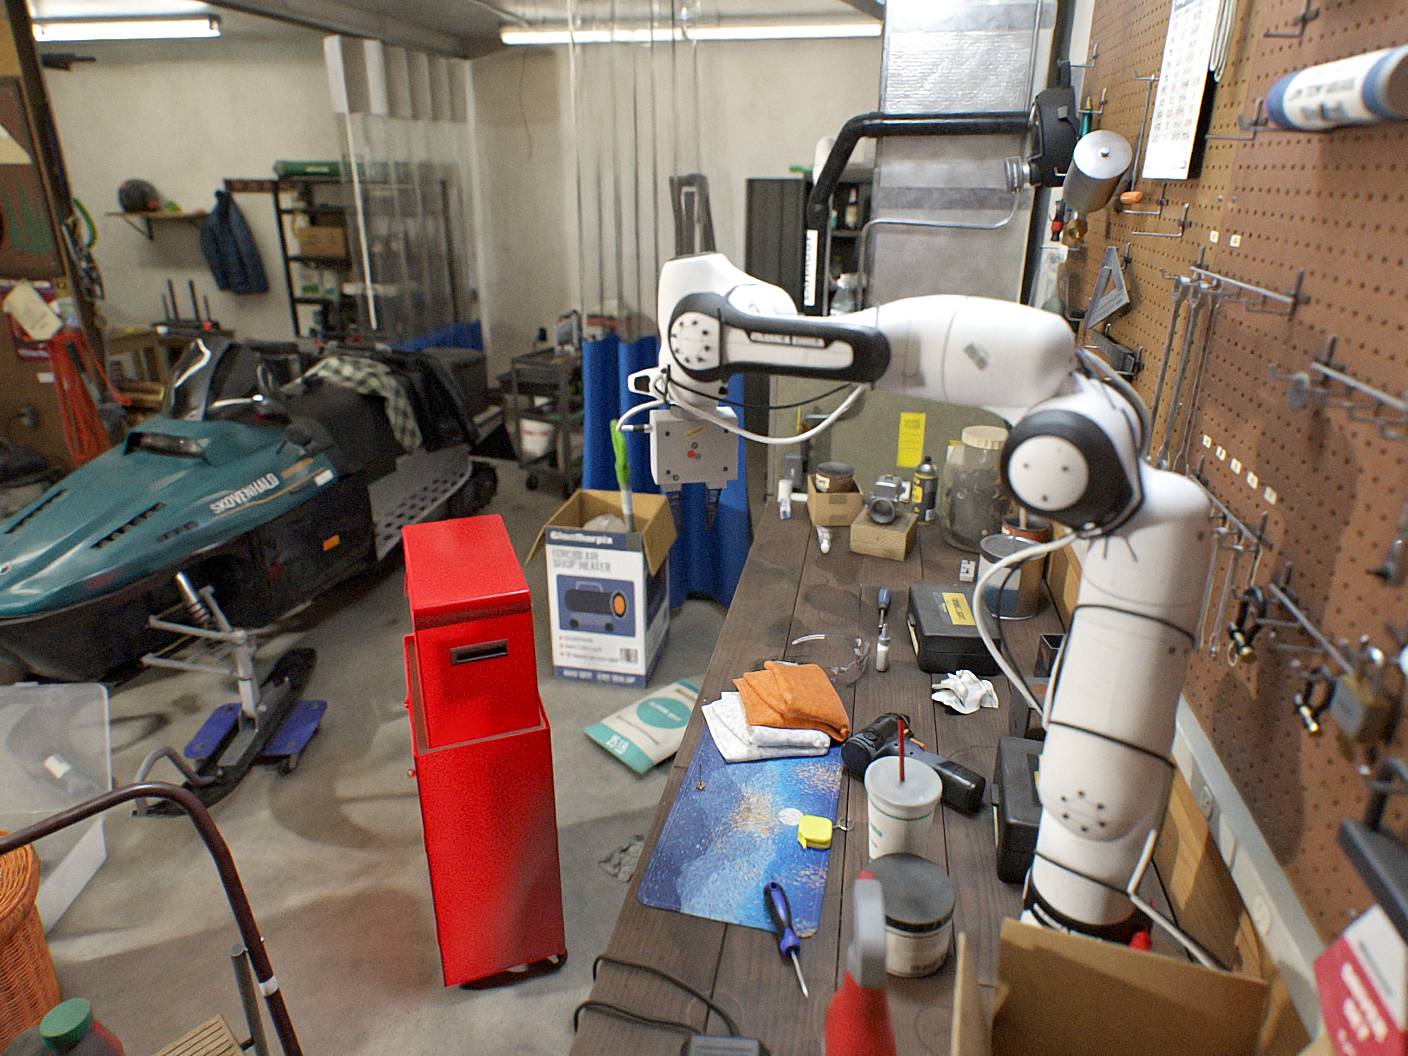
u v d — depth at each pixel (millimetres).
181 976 2126
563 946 2101
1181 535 795
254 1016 1427
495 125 6359
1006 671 984
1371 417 764
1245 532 978
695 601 3976
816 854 1227
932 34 2365
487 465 4773
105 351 4888
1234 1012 736
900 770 1129
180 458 3047
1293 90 833
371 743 2987
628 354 3376
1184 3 1289
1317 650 812
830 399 2737
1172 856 1153
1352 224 817
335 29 4909
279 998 1349
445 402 4189
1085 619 869
